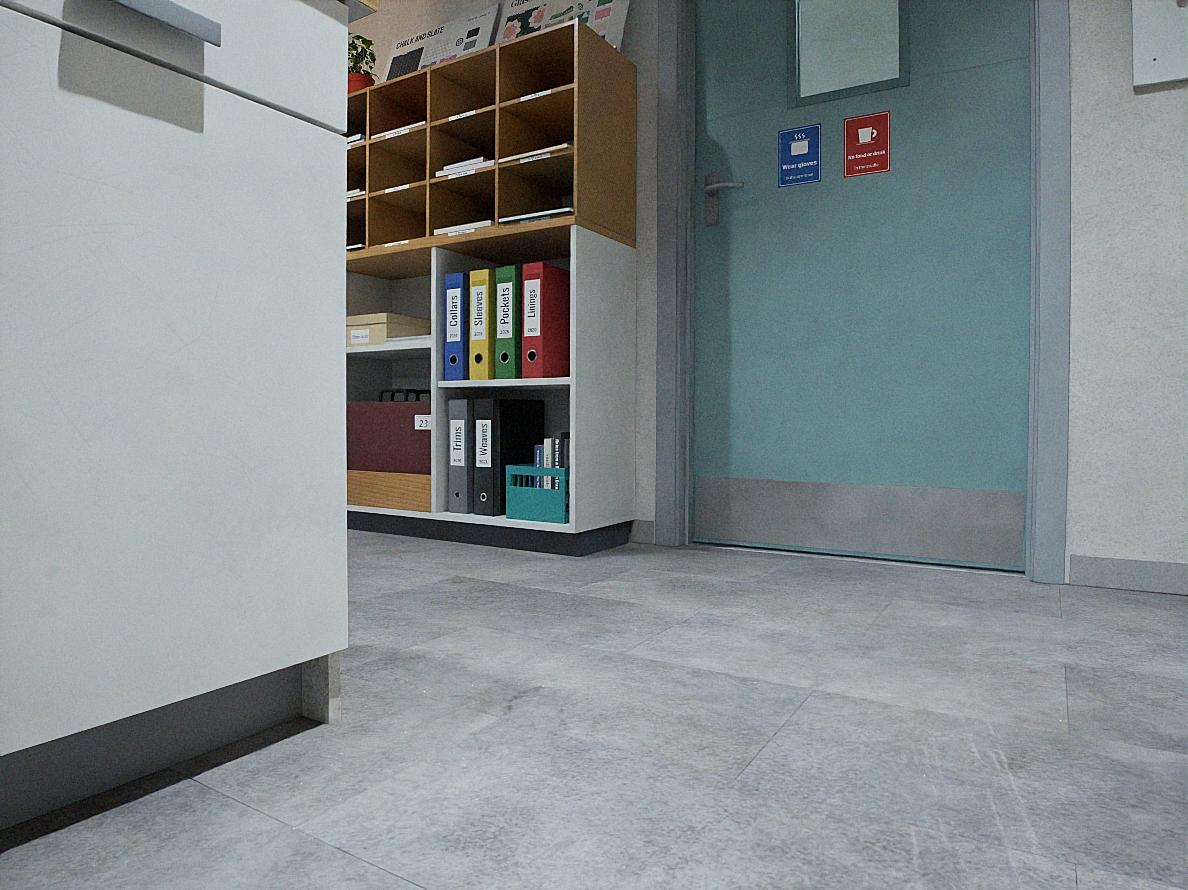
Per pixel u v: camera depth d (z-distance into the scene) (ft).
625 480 7.223
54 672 2.057
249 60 2.535
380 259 7.835
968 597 5.120
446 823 2.240
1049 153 5.471
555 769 2.600
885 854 2.073
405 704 3.184
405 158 8.181
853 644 4.058
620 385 7.107
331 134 2.840
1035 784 2.462
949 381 6.149
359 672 3.579
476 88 7.695
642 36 7.268
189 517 2.395
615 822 2.254
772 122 6.879
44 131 2.008
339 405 2.904
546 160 6.649
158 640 2.312
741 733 2.905
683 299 7.187
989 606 4.868
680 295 7.128
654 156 7.230
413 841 2.139
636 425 7.397
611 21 7.146
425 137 7.578
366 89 7.750
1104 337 5.354
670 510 7.179
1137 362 5.251
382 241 7.929
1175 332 5.127
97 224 2.136
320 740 2.812
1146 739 2.792
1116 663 3.691
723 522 7.217
